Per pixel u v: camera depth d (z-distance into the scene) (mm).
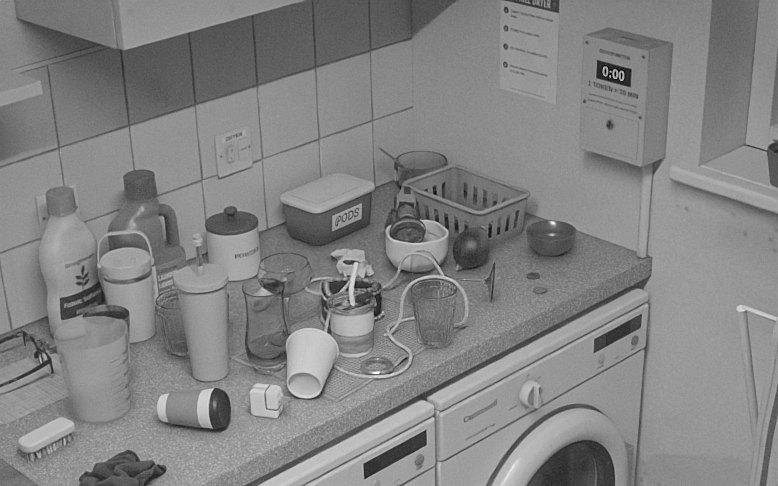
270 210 2979
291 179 2988
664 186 2764
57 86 2504
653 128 2668
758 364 2777
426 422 2506
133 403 2406
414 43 3081
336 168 3068
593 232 2941
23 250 2585
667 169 2742
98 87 2565
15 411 2388
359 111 3051
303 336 2412
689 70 2613
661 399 2995
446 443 2567
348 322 2472
